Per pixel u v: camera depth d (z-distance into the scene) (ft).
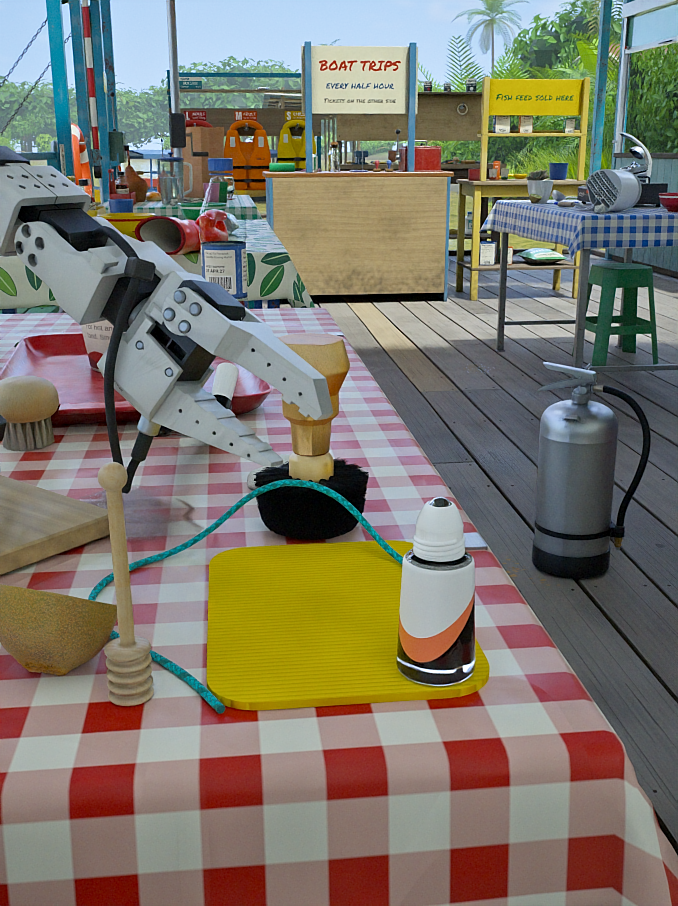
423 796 1.312
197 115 29.077
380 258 21.530
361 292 21.695
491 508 9.297
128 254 1.572
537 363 15.582
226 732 1.380
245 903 1.309
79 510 2.087
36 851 1.264
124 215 9.168
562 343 17.222
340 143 29.918
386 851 1.318
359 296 22.848
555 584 7.663
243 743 1.353
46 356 3.834
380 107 20.767
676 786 5.222
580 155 21.404
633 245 12.347
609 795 1.345
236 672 1.511
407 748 1.340
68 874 1.275
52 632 1.463
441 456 10.865
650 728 5.747
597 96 30.472
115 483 1.357
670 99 64.238
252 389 3.225
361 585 1.812
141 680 1.440
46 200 1.634
